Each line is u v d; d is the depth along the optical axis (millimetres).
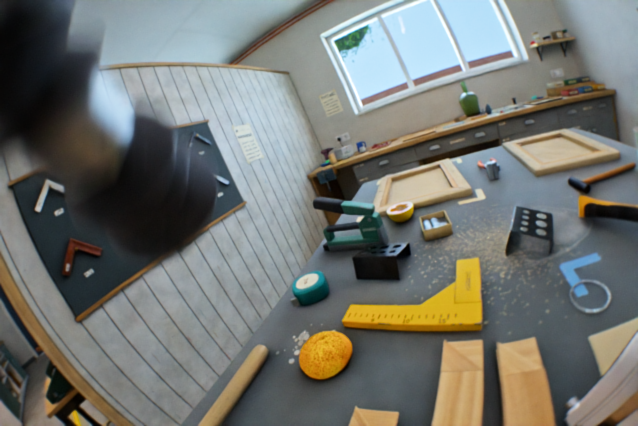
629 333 86
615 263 158
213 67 1628
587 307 155
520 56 1560
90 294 760
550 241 270
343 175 2931
